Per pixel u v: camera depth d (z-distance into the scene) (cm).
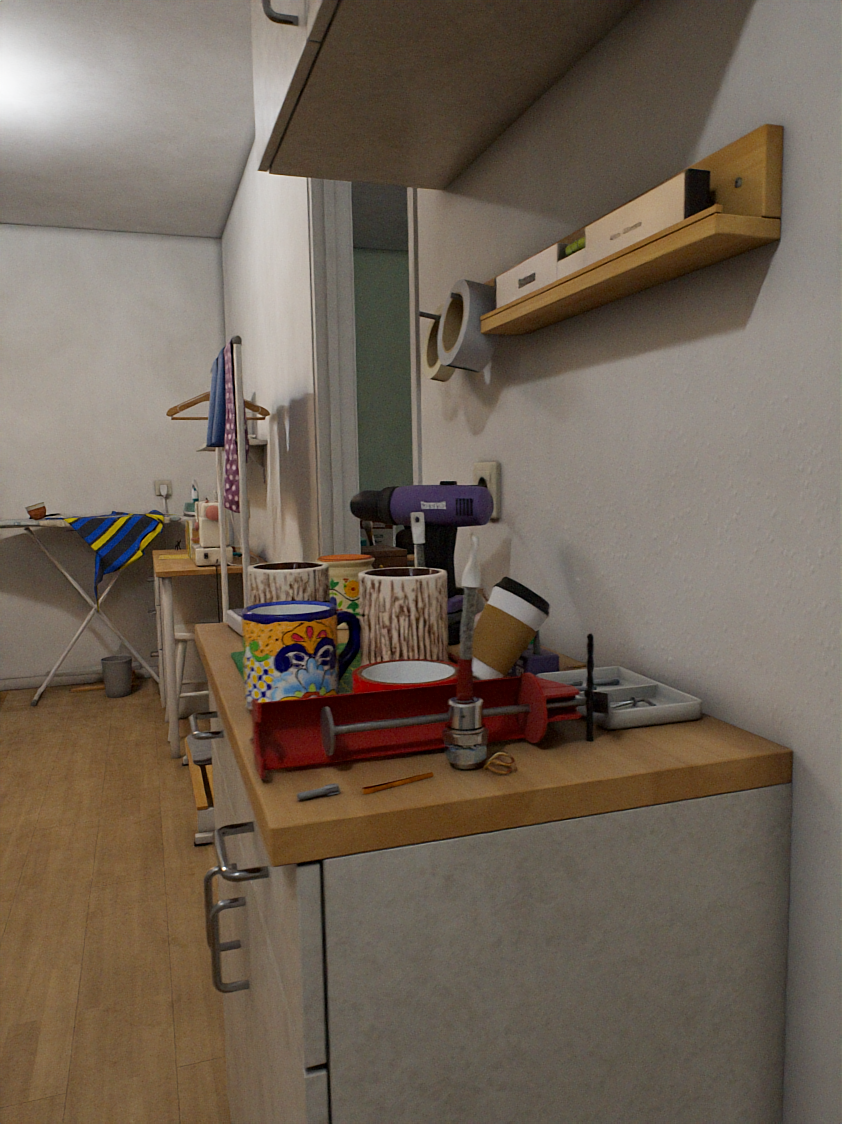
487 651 86.4
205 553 332.8
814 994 66.8
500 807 59.6
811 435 64.1
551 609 106.8
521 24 85.6
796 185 64.2
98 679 459.6
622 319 87.9
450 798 58.7
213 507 330.7
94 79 273.1
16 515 439.8
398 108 104.8
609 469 91.9
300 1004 57.0
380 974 57.9
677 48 77.0
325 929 56.6
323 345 236.6
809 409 64.1
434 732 69.1
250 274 355.5
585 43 89.7
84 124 307.7
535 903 61.3
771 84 66.1
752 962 68.3
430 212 141.6
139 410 453.9
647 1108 66.3
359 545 246.2
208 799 289.6
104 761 330.4
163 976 187.3
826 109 61.1
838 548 62.1
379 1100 58.8
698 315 76.1
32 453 439.4
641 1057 65.7
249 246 354.0
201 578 385.1
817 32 61.5
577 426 98.1
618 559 91.1
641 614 87.4
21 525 404.4
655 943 65.0
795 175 64.3
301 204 245.0
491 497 109.5
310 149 117.5
